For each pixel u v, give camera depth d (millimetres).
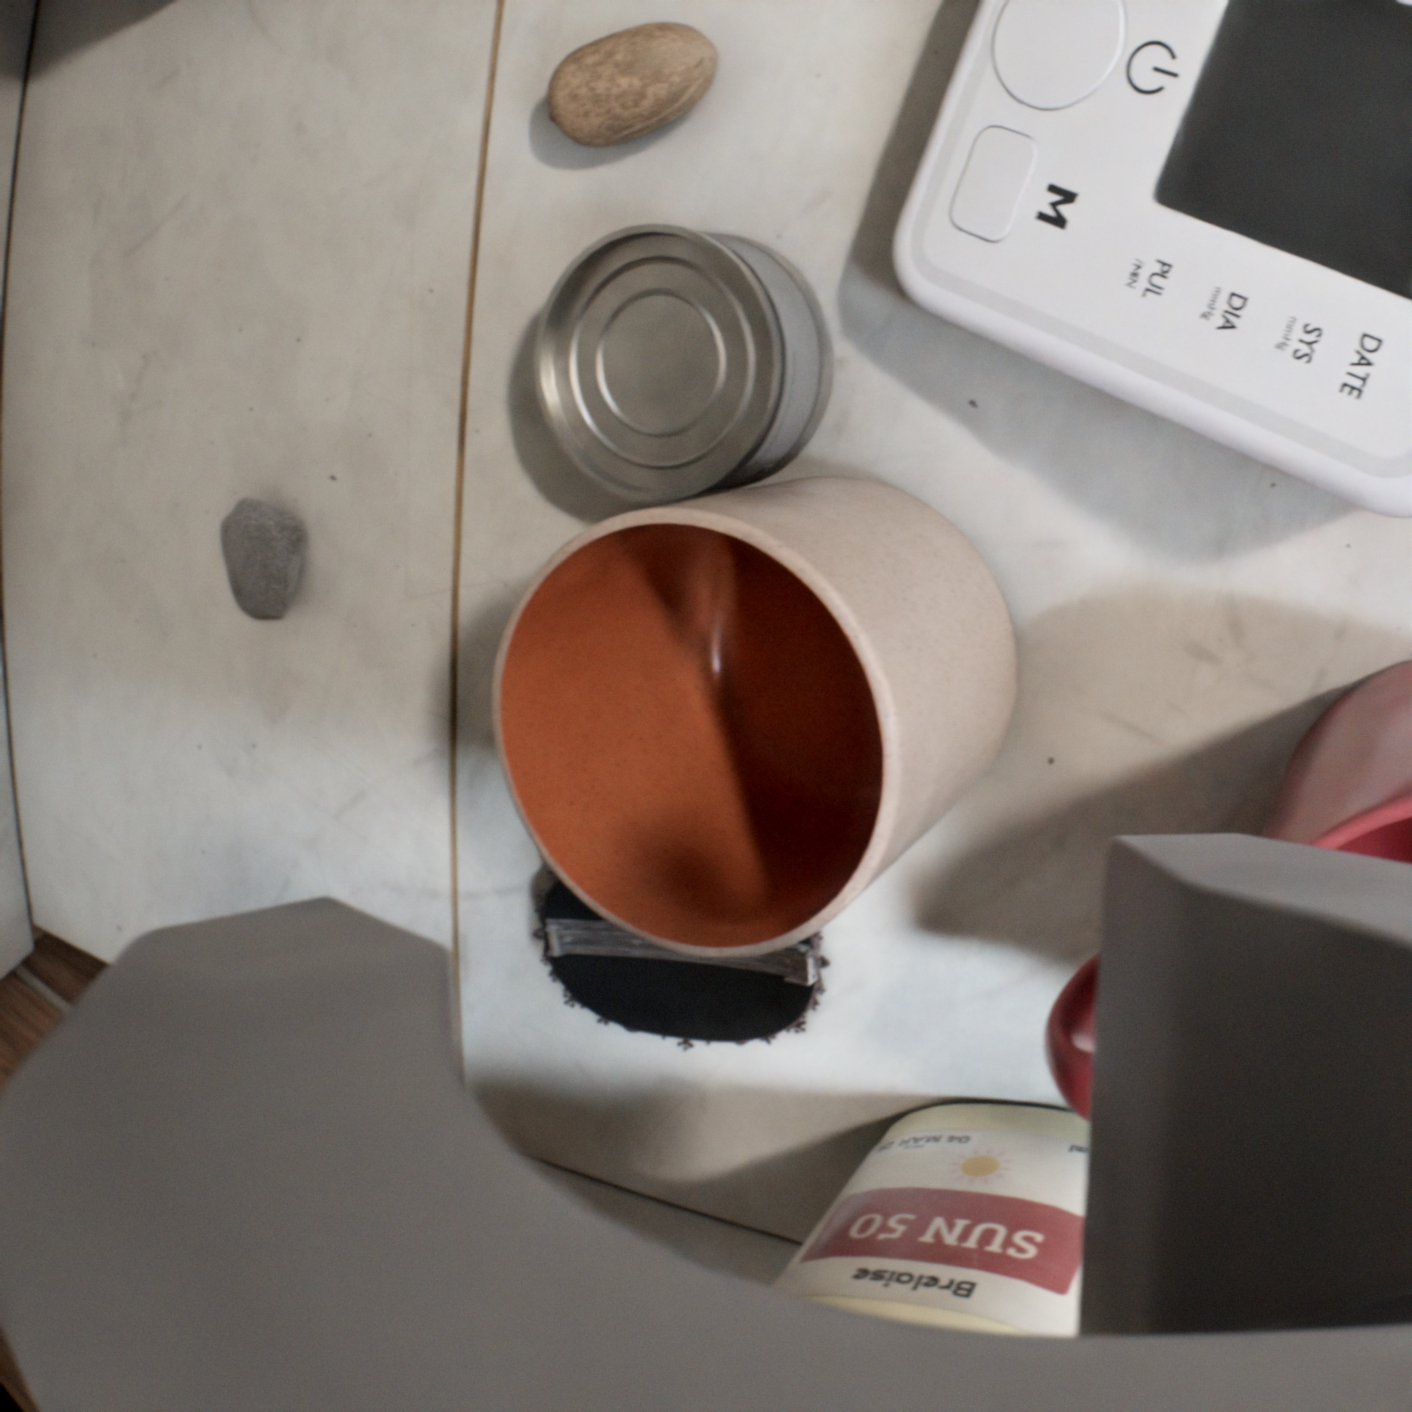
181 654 358
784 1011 324
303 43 330
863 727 315
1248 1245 92
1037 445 301
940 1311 237
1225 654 297
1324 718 284
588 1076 342
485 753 338
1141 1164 107
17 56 349
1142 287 250
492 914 343
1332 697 294
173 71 341
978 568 290
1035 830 310
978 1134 301
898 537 267
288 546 338
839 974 324
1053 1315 242
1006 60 263
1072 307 256
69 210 354
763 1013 326
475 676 336
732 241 293
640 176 314
